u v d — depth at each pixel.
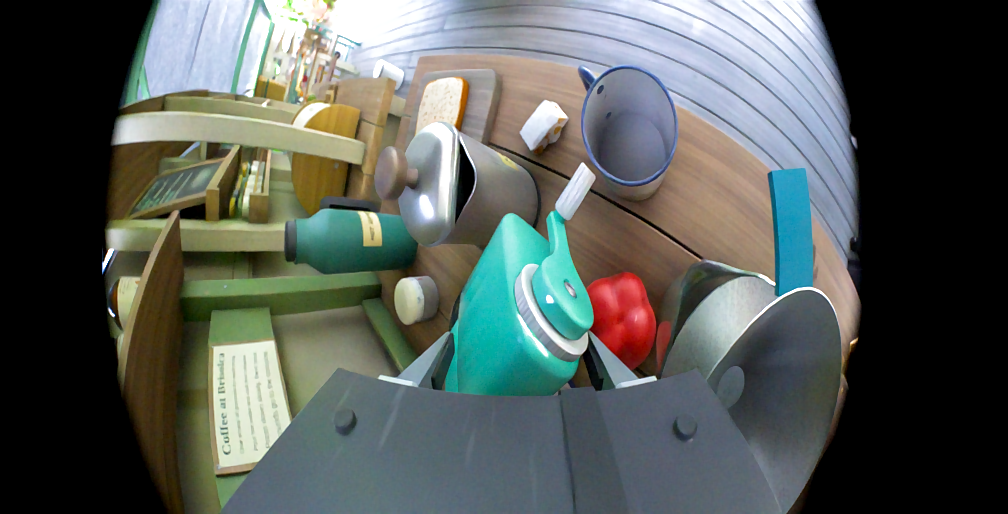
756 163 0.125
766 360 0.051
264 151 0.668
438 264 0.408
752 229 0.133
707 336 0.088
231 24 1.367
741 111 0.545
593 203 0.253
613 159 0.234
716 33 0.559
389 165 0.156
